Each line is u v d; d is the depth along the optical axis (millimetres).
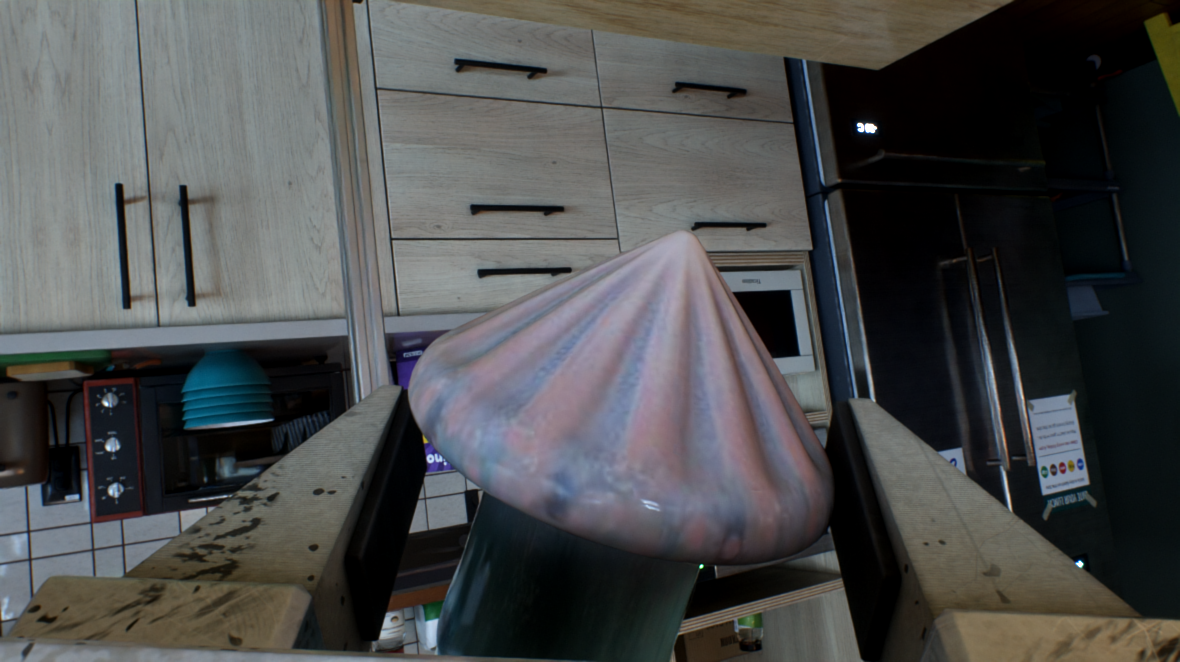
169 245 1472
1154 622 86
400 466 122
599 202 1904
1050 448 2380
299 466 114
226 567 98
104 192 1437
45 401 1558
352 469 113
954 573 97
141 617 87
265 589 90
